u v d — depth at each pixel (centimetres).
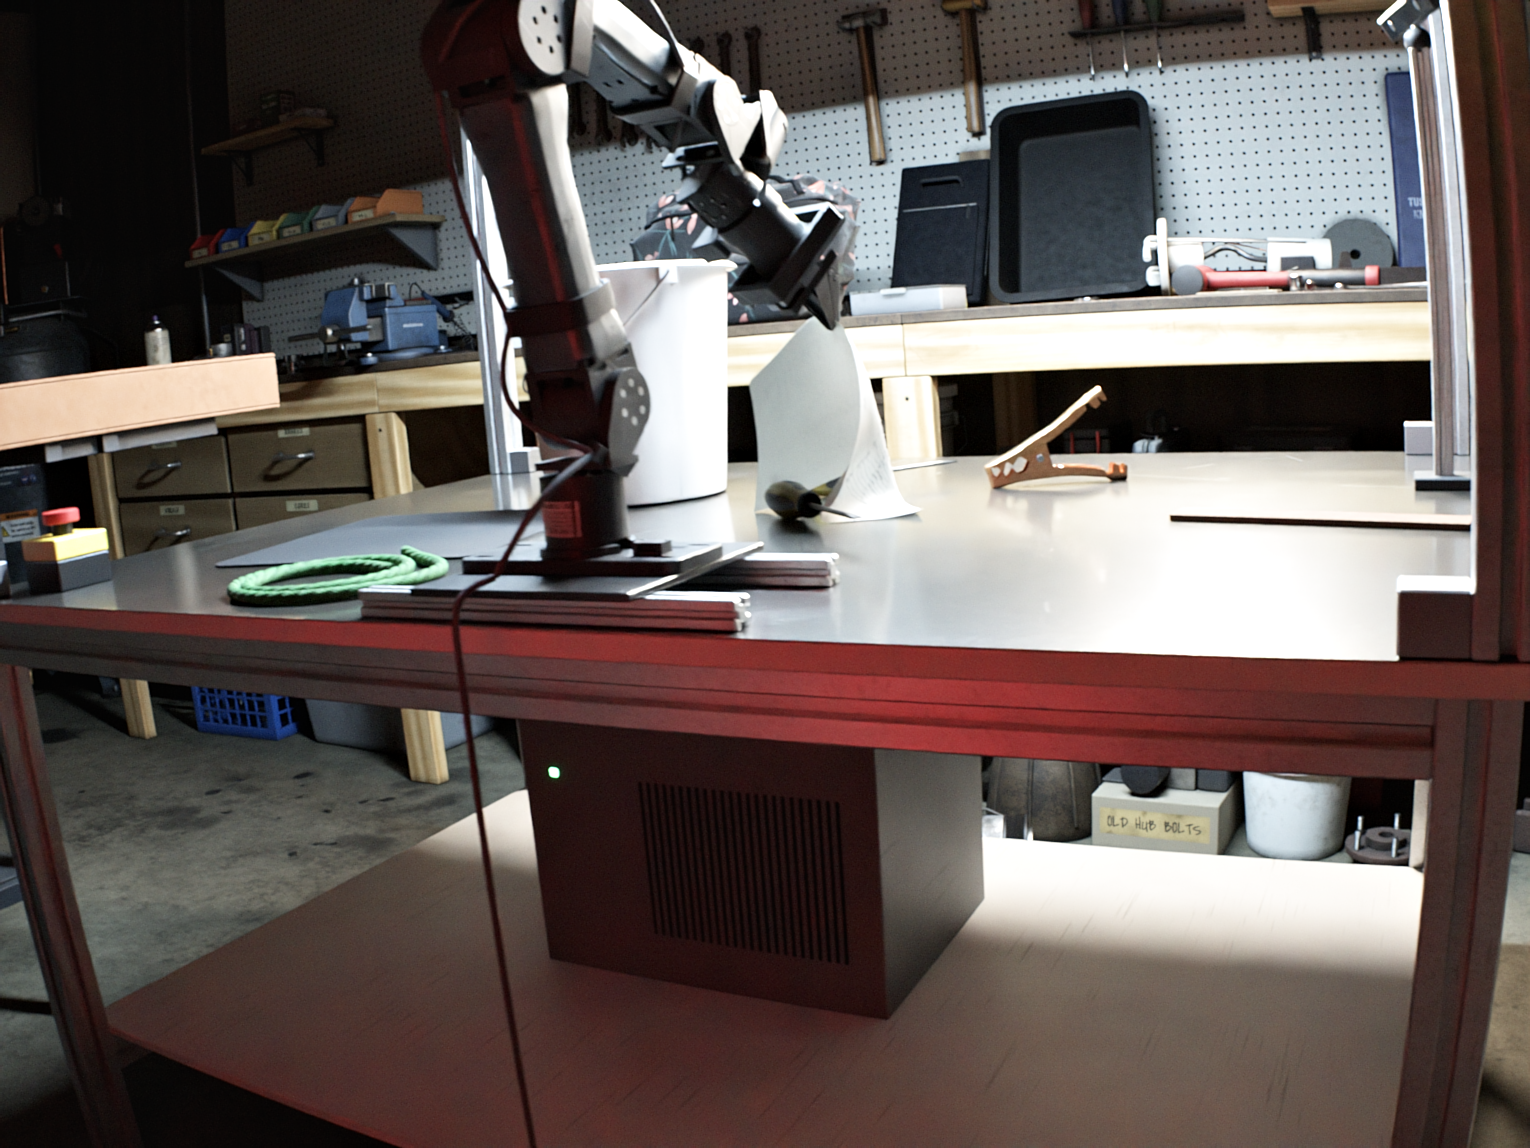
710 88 103.2
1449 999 66.4
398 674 98.1
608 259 321.0
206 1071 130.0
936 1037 128.7
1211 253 222.4
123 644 113.1
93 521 398.2
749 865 137.1
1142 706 71.0
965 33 264.2
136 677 113.1
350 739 330.4
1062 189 261.0
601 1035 134.5
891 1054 126.3
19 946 214.9
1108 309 206.0
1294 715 67.1
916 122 277.5
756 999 140.1
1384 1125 102.4
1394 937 136.0
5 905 177.1
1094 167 258.3
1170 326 202.0
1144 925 148.1
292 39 357.5
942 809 145.3
